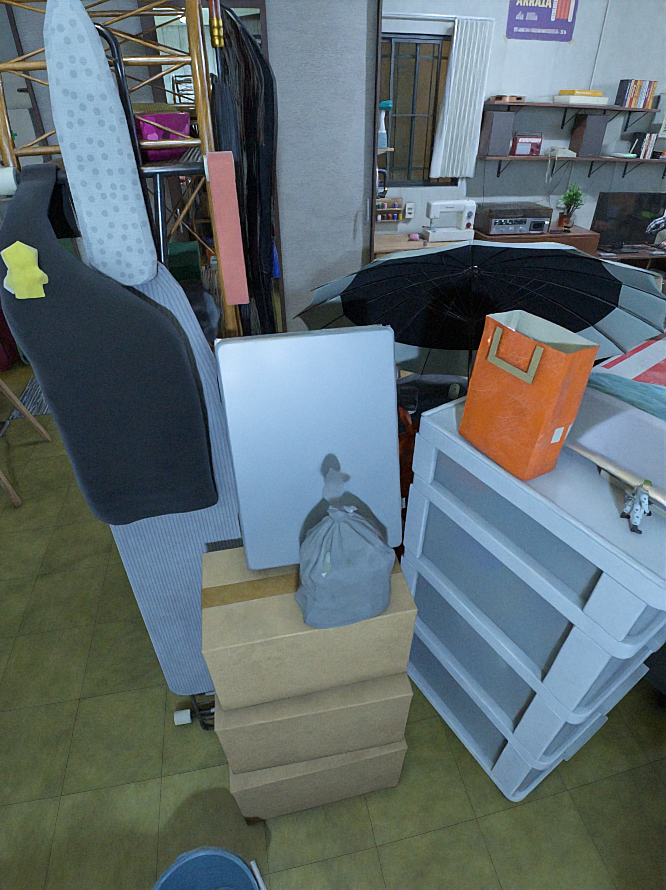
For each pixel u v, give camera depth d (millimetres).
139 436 775
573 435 927
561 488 857
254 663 897
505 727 1166
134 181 706
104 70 622
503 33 3184
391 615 906
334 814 1301
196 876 1090
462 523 1043
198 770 1391
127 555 1076
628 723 1487
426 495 1128
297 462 896
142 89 2529
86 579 1968
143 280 785
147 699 1565
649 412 1418
